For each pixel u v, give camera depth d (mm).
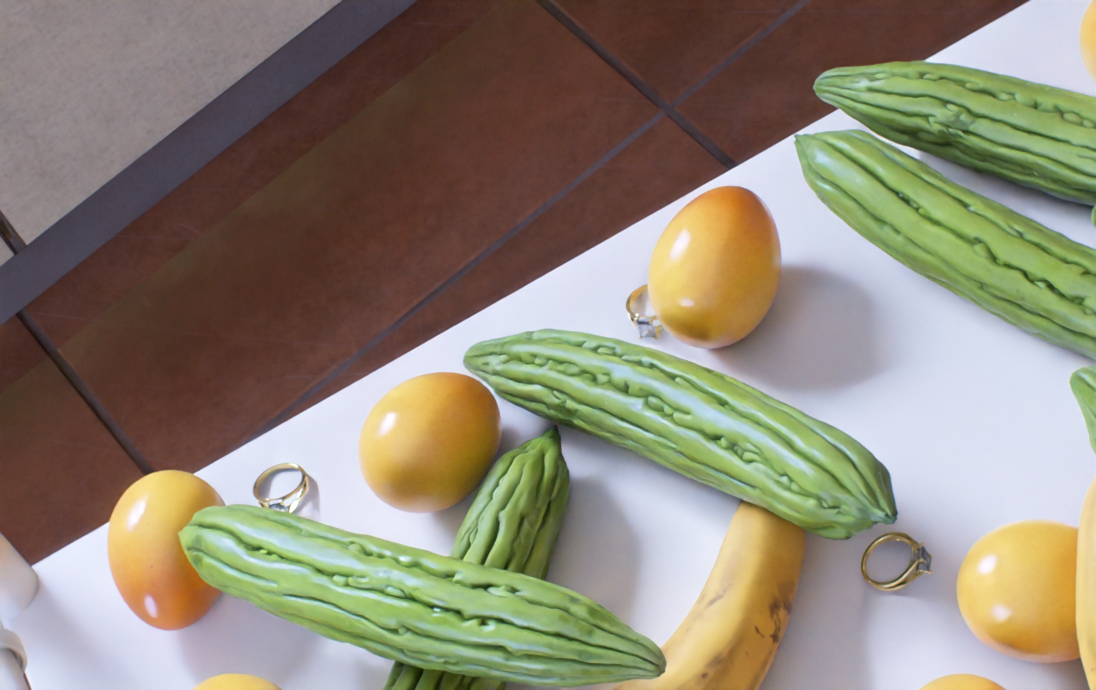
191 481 987
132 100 1646
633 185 1697
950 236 952
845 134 987
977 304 959
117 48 1616
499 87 1771
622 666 858
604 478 981
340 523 1003
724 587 910
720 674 891
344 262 1729
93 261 1790
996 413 950
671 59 1743
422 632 878
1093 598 834
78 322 1765
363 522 1000
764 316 985
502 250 1698
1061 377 950
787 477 898
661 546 959
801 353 986
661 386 943
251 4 1658
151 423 1703
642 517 968
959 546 926
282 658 978
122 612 1009
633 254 1031
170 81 1655
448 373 984
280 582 912
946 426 953
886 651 913
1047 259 935
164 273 1766
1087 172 960
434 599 876
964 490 937
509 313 1033
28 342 1767
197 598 972
